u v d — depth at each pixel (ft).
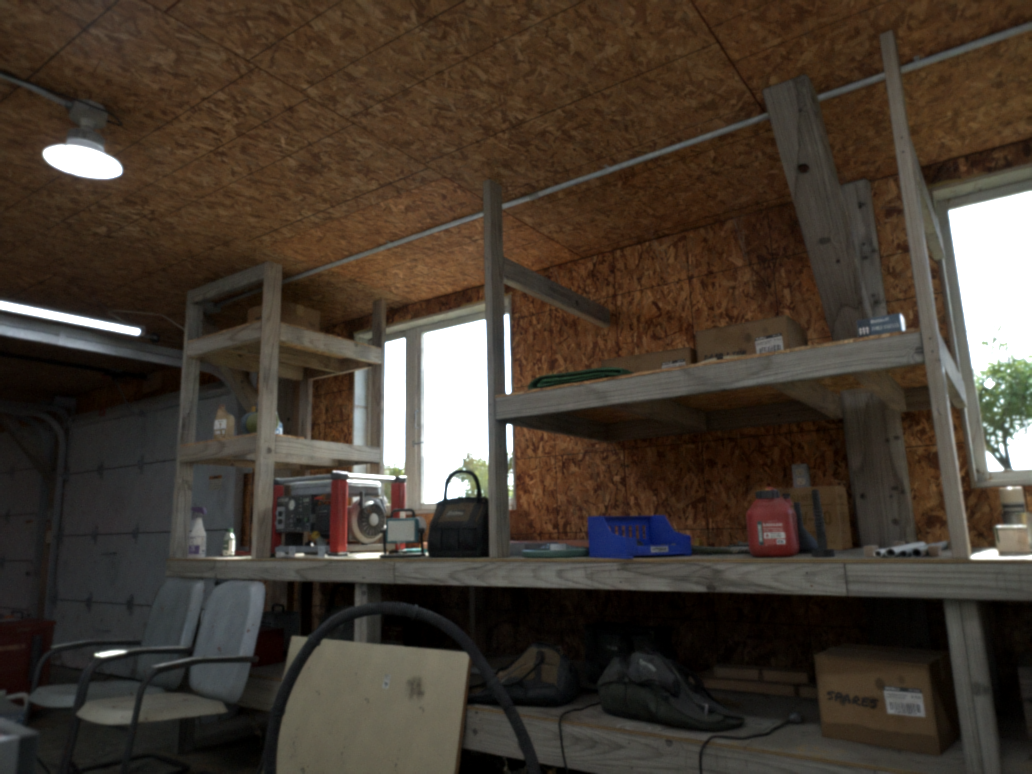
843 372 6.972
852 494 9.726
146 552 19.613
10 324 13.924
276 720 5.812
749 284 11.148
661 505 11.448
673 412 9.869
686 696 7.802
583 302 11.752
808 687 8.913
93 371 20.655
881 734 6.879
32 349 18.170
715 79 7.909
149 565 19.433
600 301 12.652
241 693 10.480
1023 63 7.762
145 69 7.507
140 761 12.042
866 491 9.601
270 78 7.703
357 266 13.130
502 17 6.879
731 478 10.868
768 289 10.965
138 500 20.245
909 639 9.072
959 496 6.261
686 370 7.908
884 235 10.124
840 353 7.013
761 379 7.419
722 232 11.529
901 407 9.097
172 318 15.930
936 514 9.272
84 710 9.758
